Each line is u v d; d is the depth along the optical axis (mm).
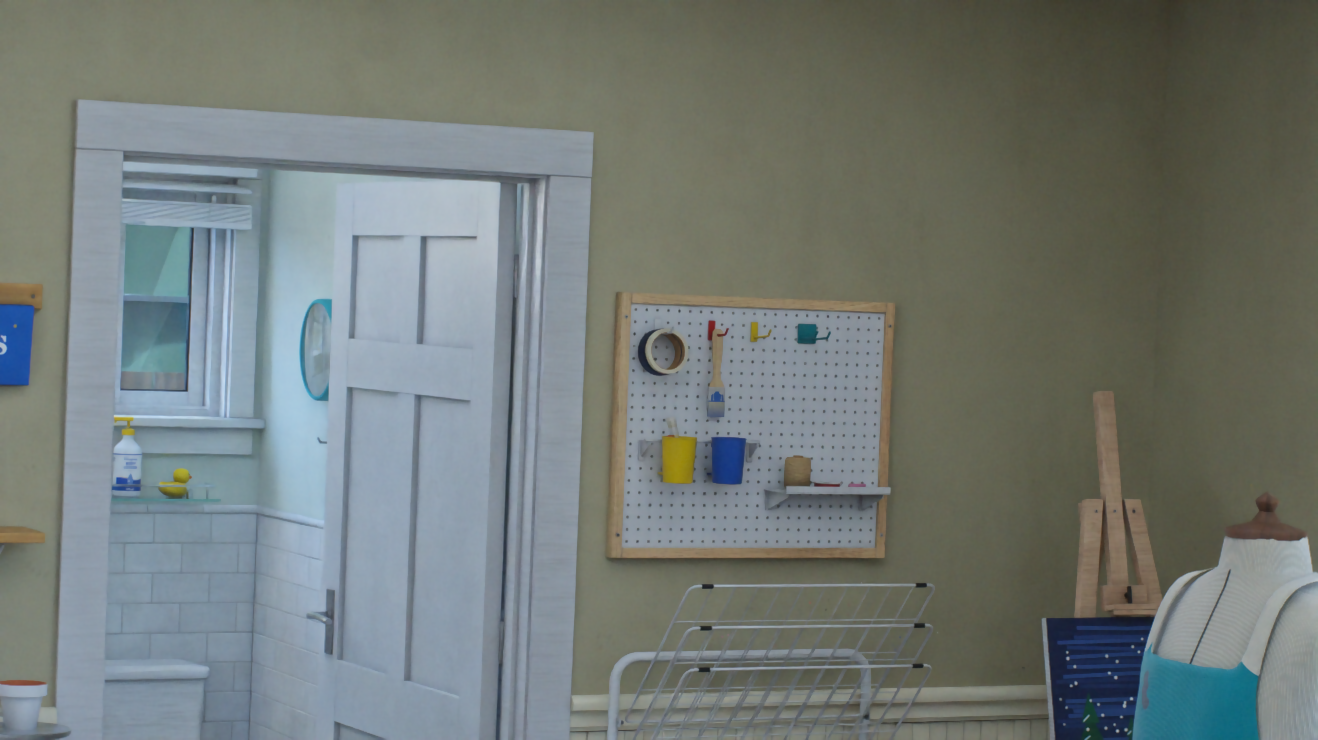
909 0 7015
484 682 6762
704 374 6799
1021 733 7212
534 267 6679
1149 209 7313
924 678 6697
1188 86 7246
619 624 6760
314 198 8177
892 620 7053
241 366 8452
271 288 8449
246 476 8486
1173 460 7260
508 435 7049
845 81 6952
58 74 6186
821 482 6876
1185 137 7251
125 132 6231
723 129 6825
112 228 6228
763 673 6916
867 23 6970
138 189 8370
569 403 6672
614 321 6729
